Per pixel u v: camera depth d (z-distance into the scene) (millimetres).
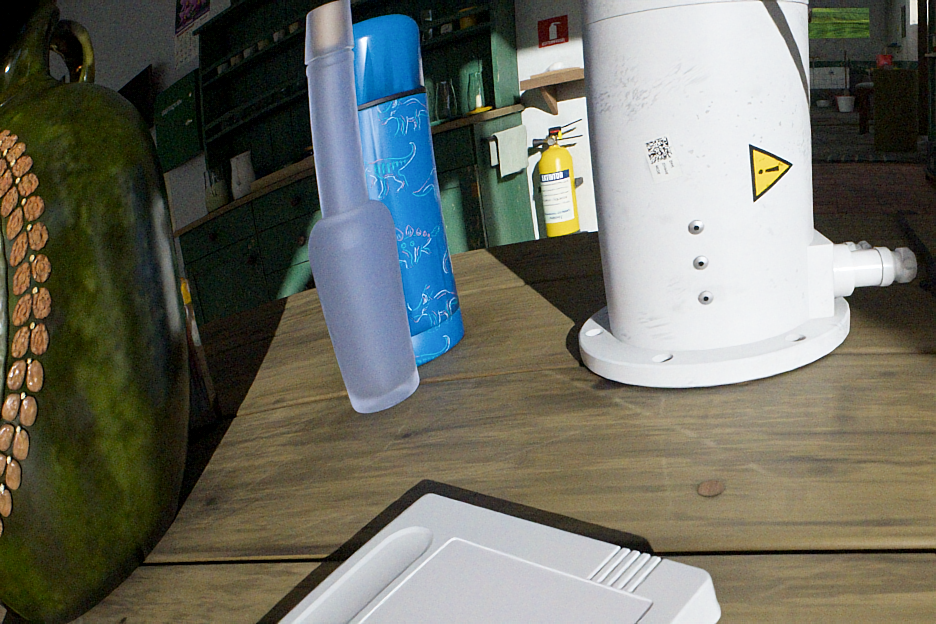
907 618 189
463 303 424
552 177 2343
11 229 87
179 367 215
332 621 168
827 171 5190
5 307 97
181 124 1818
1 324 97
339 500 243
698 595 173
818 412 276
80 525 165
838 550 216
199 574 209
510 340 357
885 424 268
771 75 242
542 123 2329
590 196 2537
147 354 184
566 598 173
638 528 221
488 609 170
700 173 255
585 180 2494
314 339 416
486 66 2133
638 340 304
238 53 1784
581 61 2186
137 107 1660
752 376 296
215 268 2060
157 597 198
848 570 204
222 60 1657
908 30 8615
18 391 116
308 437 290
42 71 76
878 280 330
